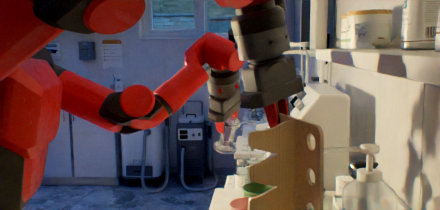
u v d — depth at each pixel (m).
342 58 0.957
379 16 1.094
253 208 0.713
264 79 0.724
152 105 0.998
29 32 0.543
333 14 2.226
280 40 0.709
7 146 0.746
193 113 4.727
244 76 0.747
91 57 4.673
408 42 0.817
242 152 1.647
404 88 1.184
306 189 0.693
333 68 2.226
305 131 0.685
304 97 1.670
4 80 0.720
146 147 4.254
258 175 0.709
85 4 0.516
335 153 1.495
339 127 1.482
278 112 0.758
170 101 1.040
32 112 0.756
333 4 2.229
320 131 0.646
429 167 1.024
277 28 0.706
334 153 1.495
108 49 4.720
